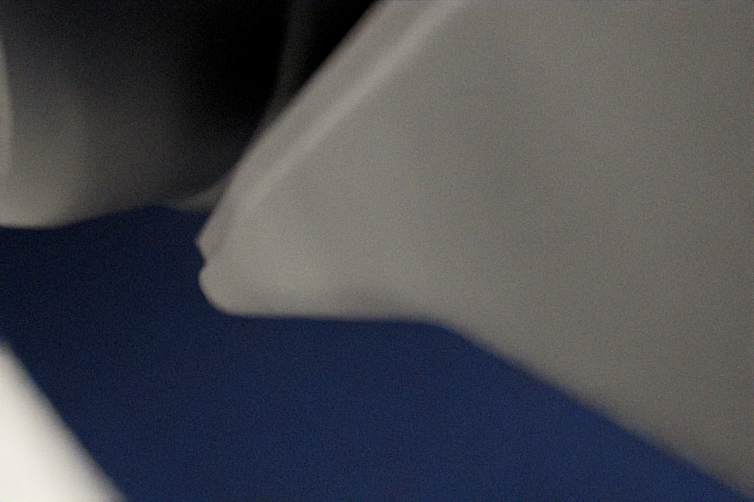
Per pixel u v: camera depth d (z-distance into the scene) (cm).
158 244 10.6
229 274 6.6
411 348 10.7
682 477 10.8
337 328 10.6
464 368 10.7
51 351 10.3
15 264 10.4
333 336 10.6
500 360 10.8
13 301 10.4
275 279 6.0
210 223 6.9
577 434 10.7
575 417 10.7
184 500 10.2
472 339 10.8
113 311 10.4
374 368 10.6
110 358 10.4
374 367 10.6
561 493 10.6
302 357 10.6
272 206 5.6
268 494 10.3
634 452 10.8
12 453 10.1
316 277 5.5
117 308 10.4
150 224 10.6
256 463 10.3
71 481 10.1
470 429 10.6
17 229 10.5
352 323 10.7
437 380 10.7
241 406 10.4
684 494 10.7
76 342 10.4
